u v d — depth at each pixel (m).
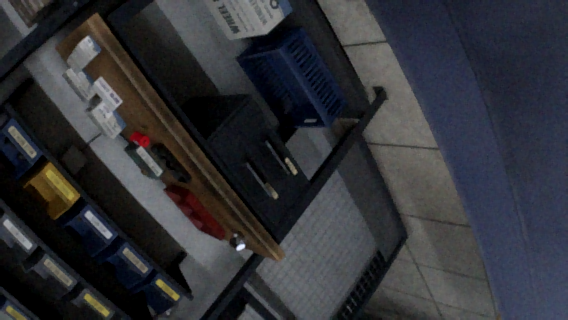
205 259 1.909
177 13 1.726
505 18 0.132
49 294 1.433
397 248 2.600
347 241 2.549
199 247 1.885
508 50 0.140
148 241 1.719
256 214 1.485
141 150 1.489
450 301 3.059
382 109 2.004
